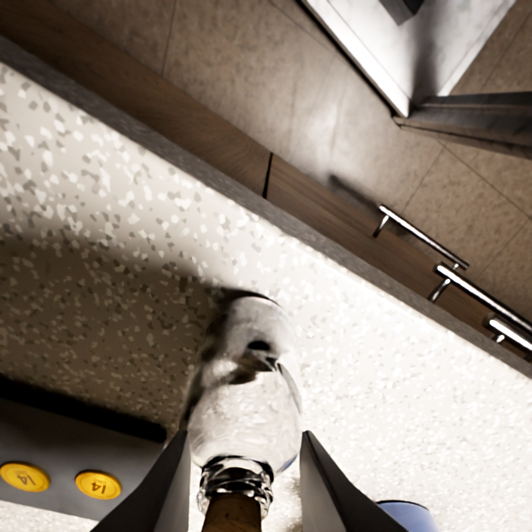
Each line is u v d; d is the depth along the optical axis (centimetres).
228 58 70.4
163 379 17.0
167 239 12.7
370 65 61.8
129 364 16.4
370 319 14.8
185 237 12.6
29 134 10.6
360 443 20.1
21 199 11.8
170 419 18.8
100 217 12.2
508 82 73.0
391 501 24.1
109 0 65.2
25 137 10.7
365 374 16.8
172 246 12.8
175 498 8.1
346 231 47.7
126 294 14.1
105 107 12.0
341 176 84.0
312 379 17.0
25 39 30.8
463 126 46.2
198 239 12.7
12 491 21.9
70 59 34.5
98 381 17.0
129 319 14.8
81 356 16.0
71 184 11.5
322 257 13.2
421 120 60.0
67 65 32.1
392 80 62.9
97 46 49.1
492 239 93.7
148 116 34.5
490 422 19.0
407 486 22.9
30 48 29.5
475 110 46.7
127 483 21.4
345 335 15.4
